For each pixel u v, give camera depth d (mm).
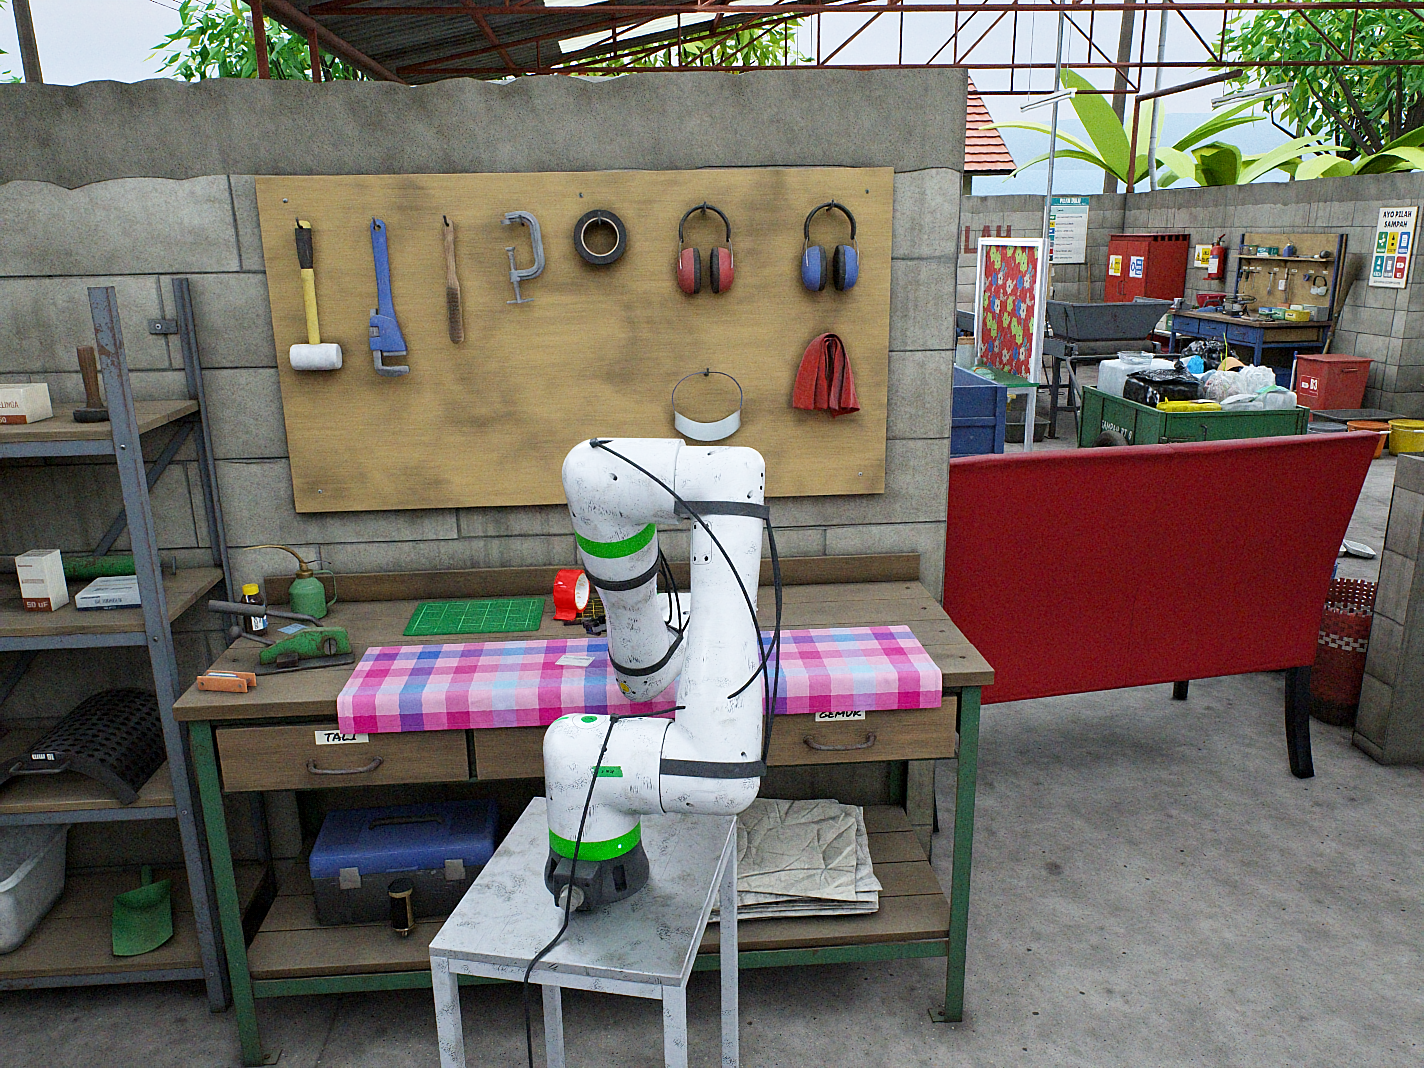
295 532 2593
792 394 2548
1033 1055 2308
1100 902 2823
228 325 2451
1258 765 3515
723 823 1746
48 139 2318
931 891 2490
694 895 1559
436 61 10189
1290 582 3274
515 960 1435
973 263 13196
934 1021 2407
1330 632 3700
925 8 7648
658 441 1550
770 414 2558
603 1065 2302
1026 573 3026
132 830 2777
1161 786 3396
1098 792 3367
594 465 1533
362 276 2409
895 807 2852
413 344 2457
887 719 2178
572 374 2500
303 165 2369
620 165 2415
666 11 7544
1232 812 3240
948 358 2585
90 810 2324
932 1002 2471
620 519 1562
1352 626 3645
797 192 2423
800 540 2684
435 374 2479
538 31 10468
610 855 1536
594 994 2516
